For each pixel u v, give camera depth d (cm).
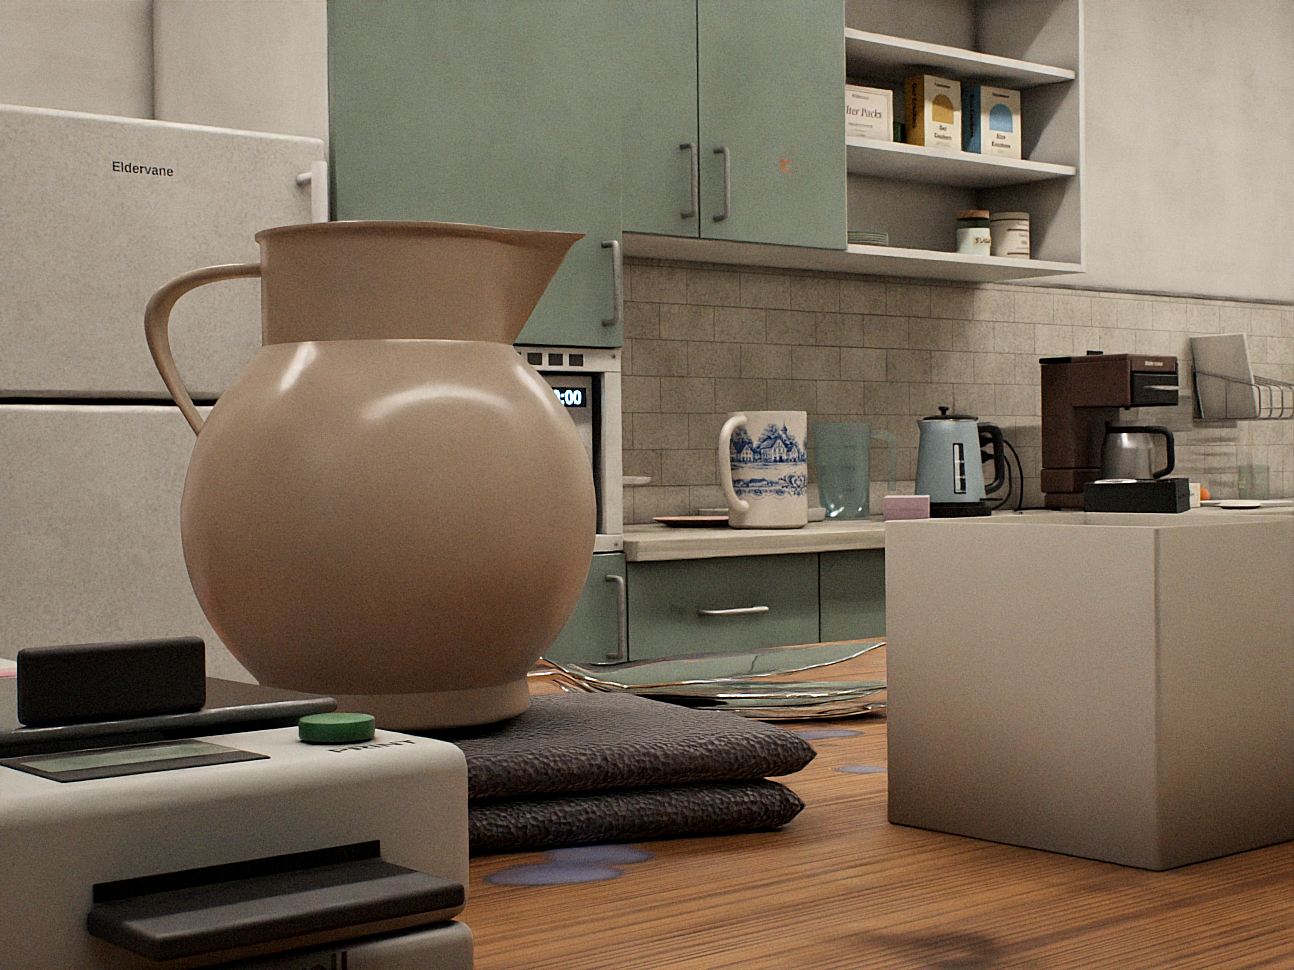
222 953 39.4
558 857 61.0
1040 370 486.9
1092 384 457.4
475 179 306.5
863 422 446.4
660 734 65.0
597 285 322.2
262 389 64.0
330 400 62.6
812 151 390.4
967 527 63.3
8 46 319.1
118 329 264.3
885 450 451.1
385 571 61.6
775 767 64.8
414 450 61.9
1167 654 58.1
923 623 64.8
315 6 293.9
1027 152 459.8
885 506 400.8
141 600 266.5
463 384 63.7
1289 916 52.2
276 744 43.1
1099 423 469.1
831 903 54.4
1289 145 559.4
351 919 37.8
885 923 52.0
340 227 64.0
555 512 64.6
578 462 66.6
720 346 418.3
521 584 63.7
